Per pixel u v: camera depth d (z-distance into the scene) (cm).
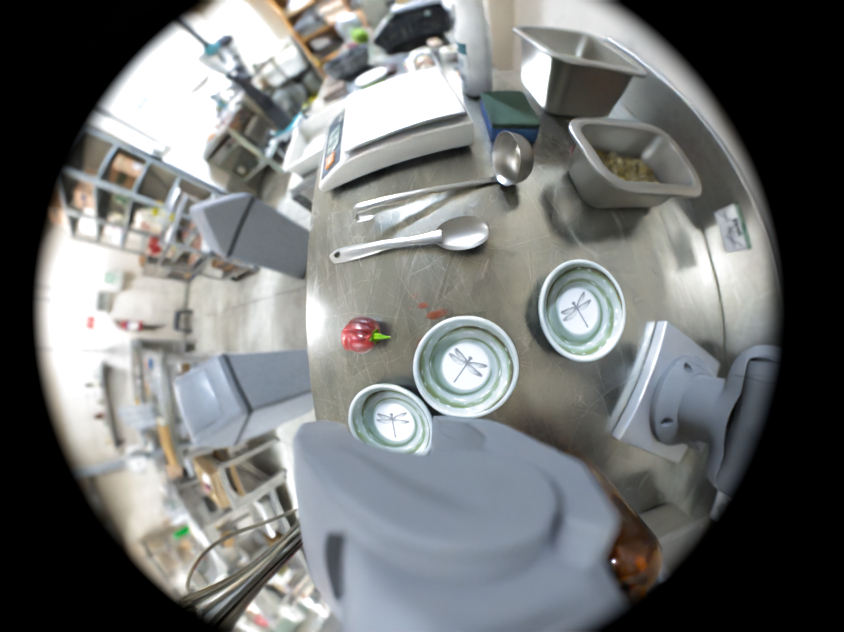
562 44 10.1
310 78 154.3
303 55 121.6
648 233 13.0
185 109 70.0
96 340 78.2
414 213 21.8
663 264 12.2
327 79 66.4
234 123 98.2
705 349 8.9
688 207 10.2
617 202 12.9
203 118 92.4
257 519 101.8
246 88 71.2
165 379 61.5
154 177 79.3
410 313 20.7
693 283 10.3
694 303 10.2
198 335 202.2
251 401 66.3
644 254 13.3
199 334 200.8
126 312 126.5
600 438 13.2
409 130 18.4
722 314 7.8
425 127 17.9
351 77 58.7
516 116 15.9
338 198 25.7
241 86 67.8
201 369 60.8
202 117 90.9
